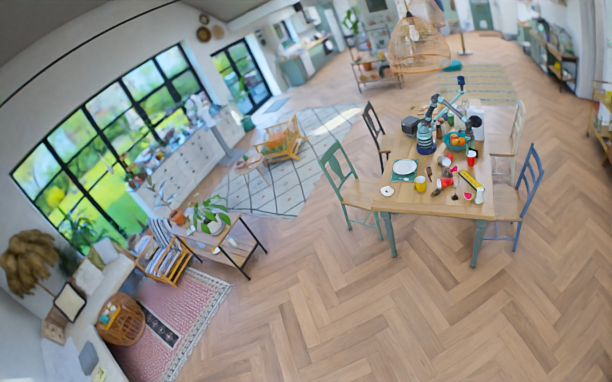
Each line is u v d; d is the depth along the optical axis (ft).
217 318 8.616
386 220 6.641
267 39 22.305
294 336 7.165
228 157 17.935
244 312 8.424
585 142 6.791
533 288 5.028
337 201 10.635
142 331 9.268
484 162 5.729
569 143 7.260
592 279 4.012
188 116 15.758
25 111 7.813
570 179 6.320
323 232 9.729
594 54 6.151
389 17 17.471
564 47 7.573
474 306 5.629
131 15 11.667
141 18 12.313
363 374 5.650
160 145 15.909
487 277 5.975
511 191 5.818
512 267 5.758
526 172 7.573
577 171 6.313
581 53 6.845
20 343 5.338
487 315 5.284
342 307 7.300
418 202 5.780
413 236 8.040
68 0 6.435
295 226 10.534
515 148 6.442
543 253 5.457
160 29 13.691
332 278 8.162
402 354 5.635
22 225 8.352
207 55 17.334
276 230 10.793
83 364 6.546
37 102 8.317
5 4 2.839
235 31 19.106
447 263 6.866
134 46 12.521
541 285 4.939
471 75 14.353
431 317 5.997
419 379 4.991
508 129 9.496
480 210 4.879
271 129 18.799
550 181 6.774
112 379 6.136
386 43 19.431
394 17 17.277
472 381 4.348
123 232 13.680
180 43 15.900
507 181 7.754
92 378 6.319
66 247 10.279
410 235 8.116
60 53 8.689
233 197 13.952
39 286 9.036
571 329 3.674
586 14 5.070
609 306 3.205
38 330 7.617
